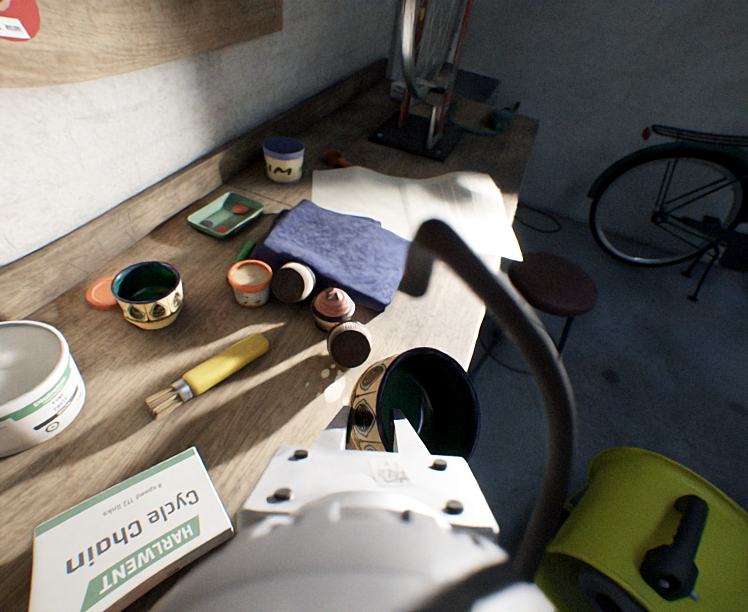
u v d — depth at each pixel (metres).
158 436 0.492
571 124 2.498
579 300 1.393
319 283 0.687
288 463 0.157
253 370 0.575
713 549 1.018
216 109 0.831
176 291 0.580
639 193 2.588
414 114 1.324
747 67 2.139
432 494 0.141
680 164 2.415
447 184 0.997
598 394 1.791
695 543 0.933
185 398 0.516
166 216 0.779
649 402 1.795
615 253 2.507
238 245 0.763
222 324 0.626
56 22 0.518
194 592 0.065
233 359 0.554
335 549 0.067
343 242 0.759
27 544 0.408
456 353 0.646
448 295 0.742
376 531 0.074
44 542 0.385
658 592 0.914
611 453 1.258
